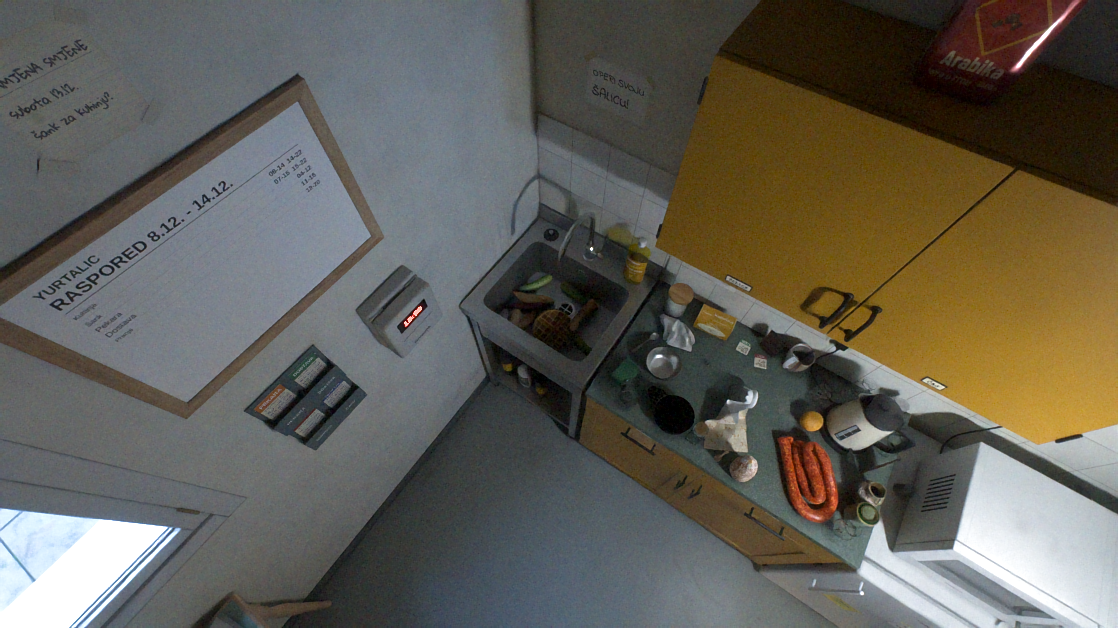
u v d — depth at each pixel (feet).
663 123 4.446
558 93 4.926
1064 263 2.465
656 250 5.863
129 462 3.213
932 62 2.443
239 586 5.176
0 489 2.637
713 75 2.807
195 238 2.767
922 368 3.551
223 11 2.345
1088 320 2.606
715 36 3.587
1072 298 2.569
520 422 8.358
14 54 1.841
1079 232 2.324
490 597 7.075
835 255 3.251
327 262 3.748
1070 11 2.059
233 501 4.348
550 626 6.900
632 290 6.198
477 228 5.531
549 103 5.107
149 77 2.233
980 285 2.814
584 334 6.666
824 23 2.852
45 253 2.189
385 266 4.454
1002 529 4.156
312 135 3.063
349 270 4.067
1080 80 2.593
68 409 2.699
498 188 5.466
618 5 3.847
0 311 2.181
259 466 4.405
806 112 2.654
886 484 5.030
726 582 7.173
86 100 2.086
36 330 2.338
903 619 5.012
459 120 4.271
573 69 4.586
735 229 3.602
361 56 3.113
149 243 2.570
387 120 3.573
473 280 6.129
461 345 6.870
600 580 7.184
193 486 3.828
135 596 3.922
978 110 2.473
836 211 3.000
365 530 7.357
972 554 4.067
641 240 5.543
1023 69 2.287
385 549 7.384
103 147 2.223
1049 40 2.168
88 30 1.981
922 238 2.806
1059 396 3.058
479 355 7.678
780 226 3.338
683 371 5.649
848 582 5.149
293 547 5.747
